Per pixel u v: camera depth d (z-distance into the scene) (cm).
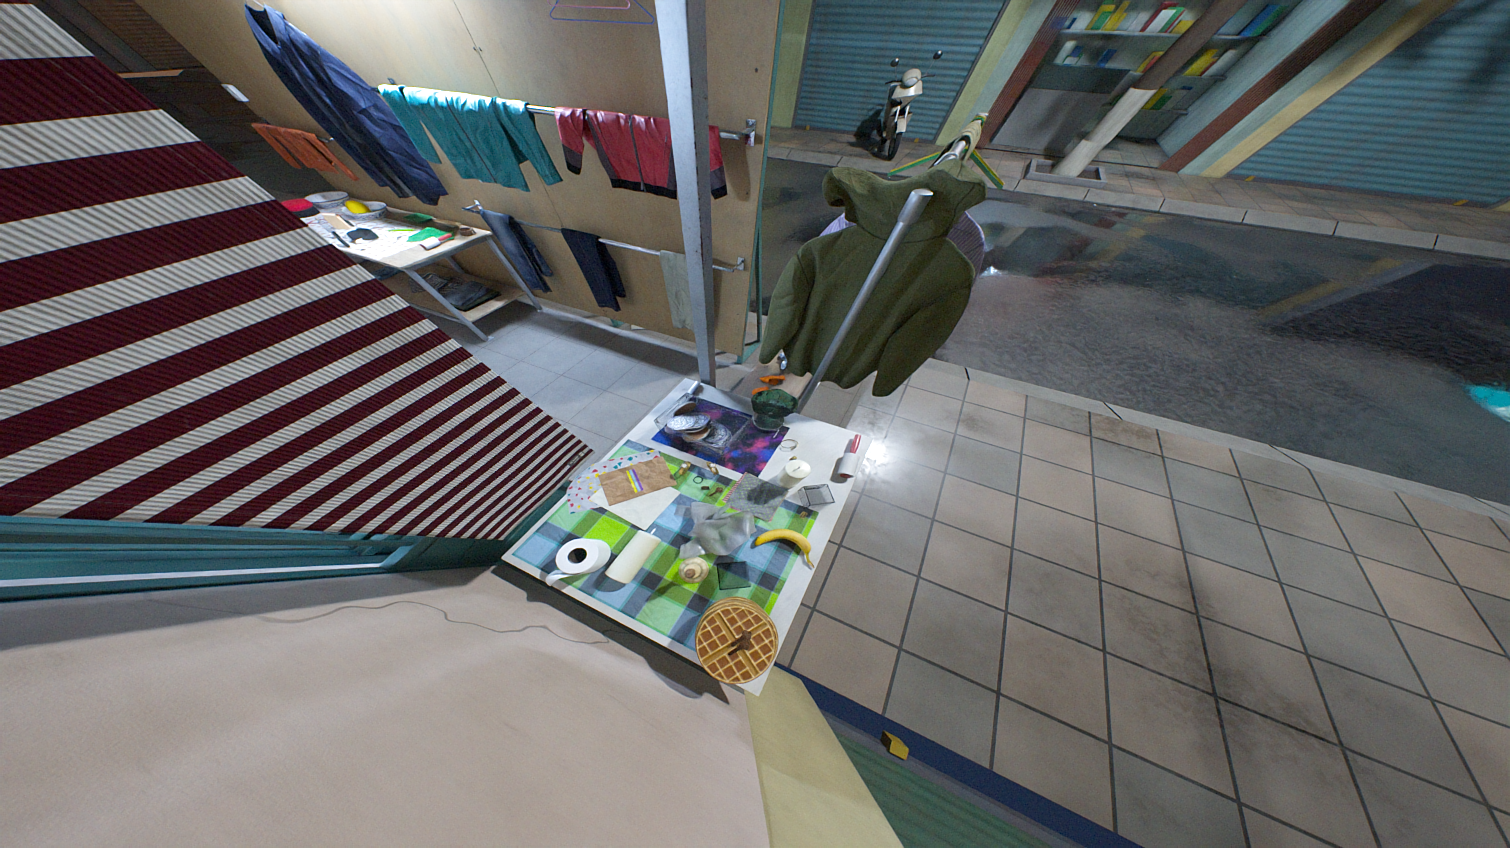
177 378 21.5
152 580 40.2
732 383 221.5
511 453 51.9
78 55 14.6
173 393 21.7
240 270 21.3
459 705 41.9
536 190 161.2
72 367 18.3
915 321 89.3
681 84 45.6
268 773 26.8
